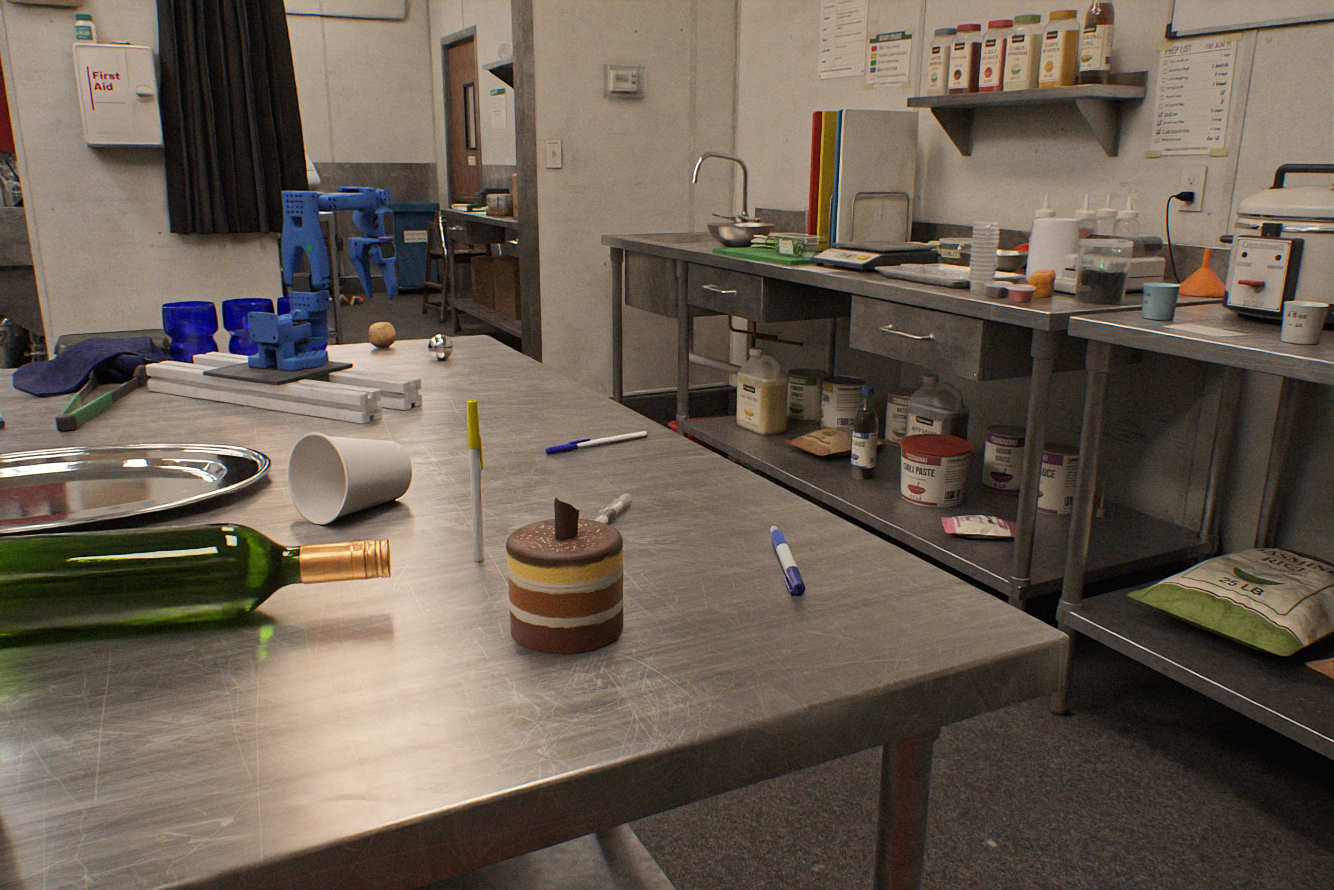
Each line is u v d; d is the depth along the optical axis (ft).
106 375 5.246
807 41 13.301
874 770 6.835
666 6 14.207
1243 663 6.537
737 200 15.322
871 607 2.673
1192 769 6.874
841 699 2.221
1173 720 7.475
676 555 3.014
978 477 10.335
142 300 12.156
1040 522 9.061
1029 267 8.480
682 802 2.079
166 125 11.680
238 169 12.025
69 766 1.953
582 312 14.754
